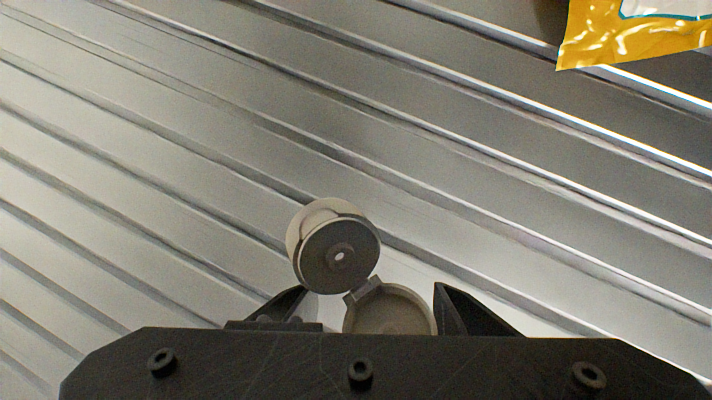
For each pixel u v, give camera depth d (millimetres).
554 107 180
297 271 114
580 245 176
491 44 187
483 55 187
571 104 179
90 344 220
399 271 190
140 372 54
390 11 197
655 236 170
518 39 188
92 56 228
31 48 237
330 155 211
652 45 164
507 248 181
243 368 54
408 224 190
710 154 167
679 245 169
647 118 173
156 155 217
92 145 239
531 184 181
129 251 218
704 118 179
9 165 236
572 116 179
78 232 224
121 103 223
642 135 173
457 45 190
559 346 54
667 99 179
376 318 126
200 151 225
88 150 238
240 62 211
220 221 213
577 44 168
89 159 225
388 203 192
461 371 51
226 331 62
